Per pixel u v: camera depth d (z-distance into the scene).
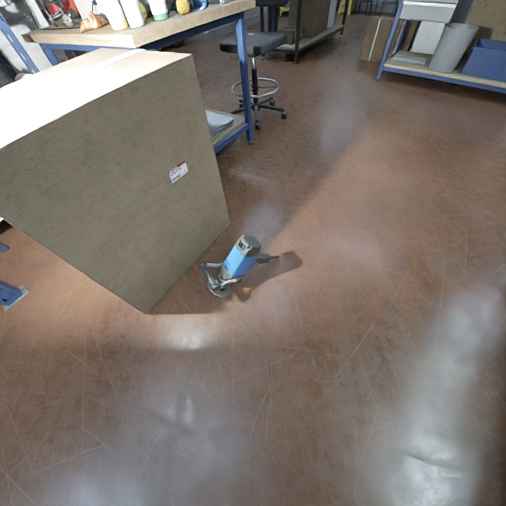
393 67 2.229
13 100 0.571
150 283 0.993
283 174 1.569
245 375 0.894
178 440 0.787
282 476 0.711
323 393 0.838
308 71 2.687
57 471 0.749
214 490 0.703
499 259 1.085
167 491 0.707
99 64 0.677
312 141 1.780
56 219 0.559
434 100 2.077
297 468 0.720
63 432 0.817
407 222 1.259
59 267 1.267
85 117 0.509
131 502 0.695
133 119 0.605
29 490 0.721
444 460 0.694
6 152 0.423
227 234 1.304
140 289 0.955
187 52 3.633
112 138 0.584
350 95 2.225
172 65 0.619
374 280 1.078
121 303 1.110
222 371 0.908
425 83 2.313
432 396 0.798
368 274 1.098
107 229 0.698
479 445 0.705
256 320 1.015
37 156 0.468
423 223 1.247
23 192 0.476
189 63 0.658
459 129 1.767
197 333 1.002
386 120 1.903
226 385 0.878
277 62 2.961
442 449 0.710
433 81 2.336
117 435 0.804
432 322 0.946
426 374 0.840
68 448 0.787
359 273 1.105
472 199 1.323
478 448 0.701
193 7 0.999
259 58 3.120
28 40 1.203
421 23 2.275
